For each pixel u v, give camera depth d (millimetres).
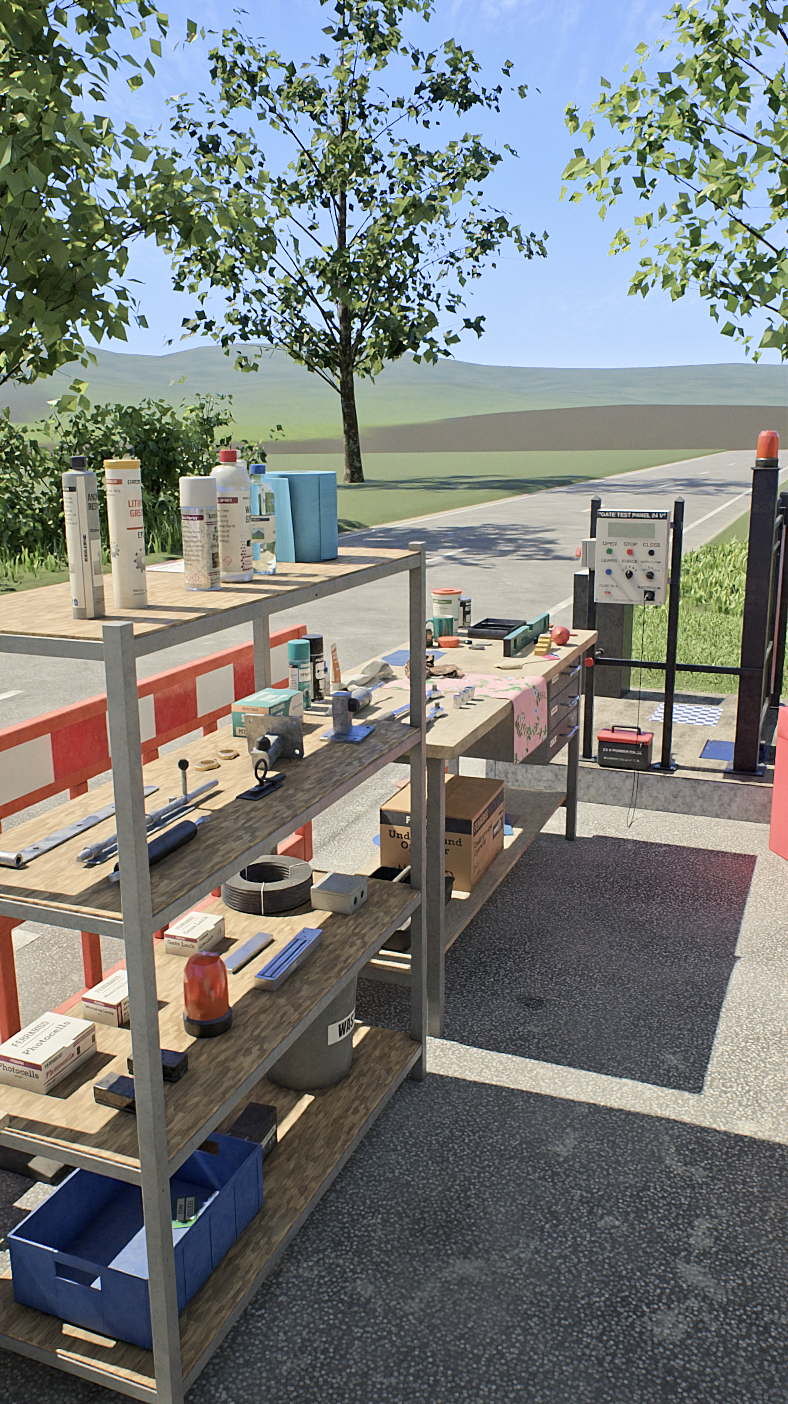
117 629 1526
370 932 2549
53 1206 2097
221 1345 2079
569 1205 2445
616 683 6252
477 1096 2846
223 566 2067
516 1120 2746
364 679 3494
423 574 2603
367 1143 2662
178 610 1769
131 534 1760
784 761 4331
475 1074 2942
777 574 5806
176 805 2082
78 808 2124
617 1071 2951
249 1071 2002
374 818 4877
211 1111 1885
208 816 2007
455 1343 2079
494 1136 2685
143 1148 1727
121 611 1764
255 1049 2072
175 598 1895
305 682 3209
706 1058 3008
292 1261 2287
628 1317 2136
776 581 5816
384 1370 2021
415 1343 2080
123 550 1763
